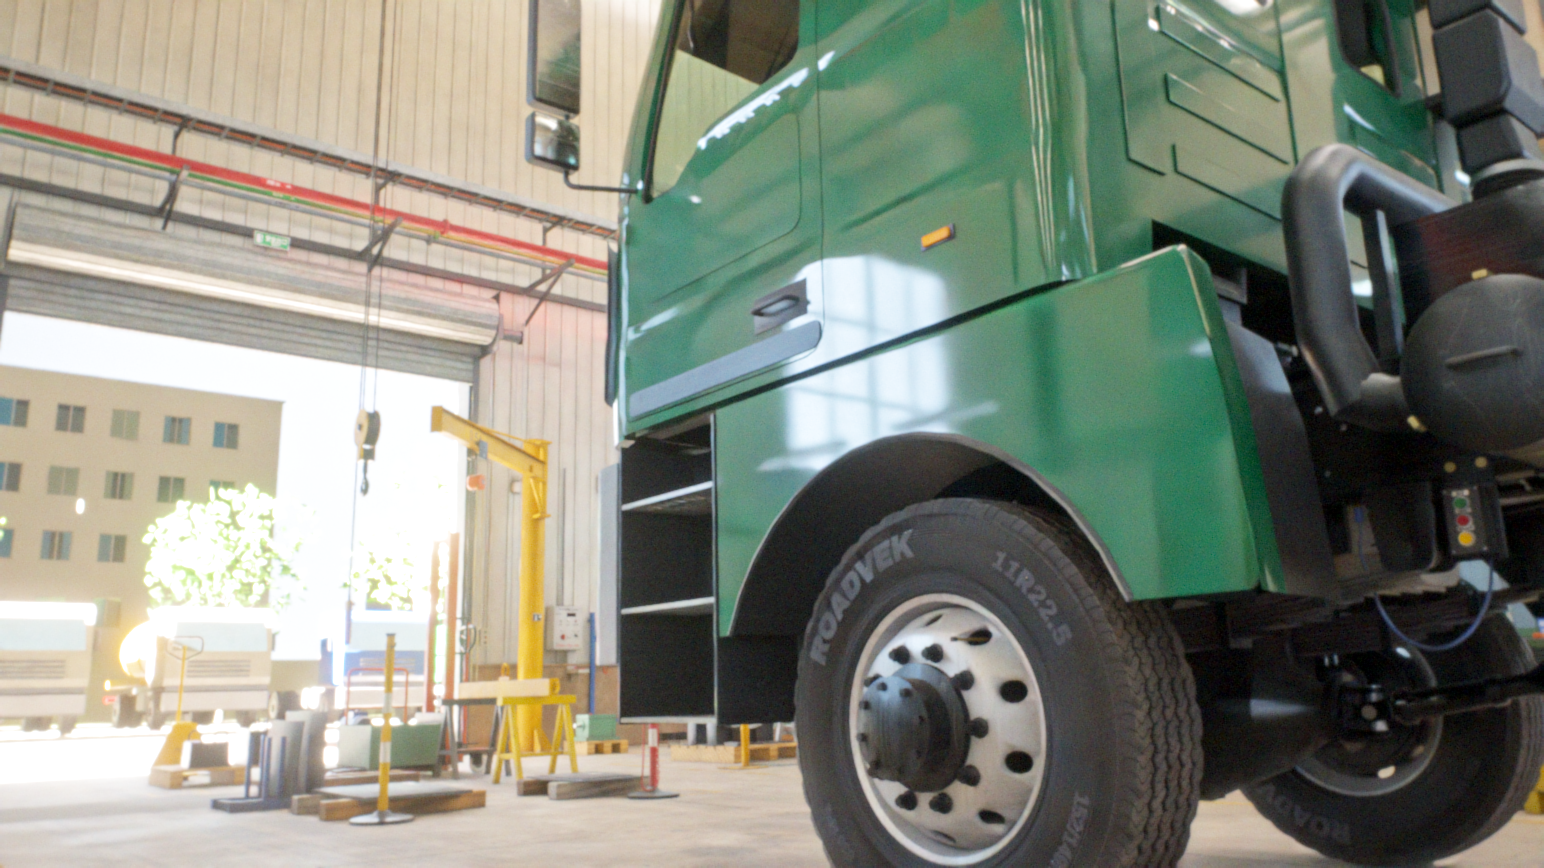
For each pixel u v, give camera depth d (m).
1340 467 2.560
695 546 3.639
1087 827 2.179
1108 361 2.141
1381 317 2.567
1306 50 3.165
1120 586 2.058
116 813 6.692
